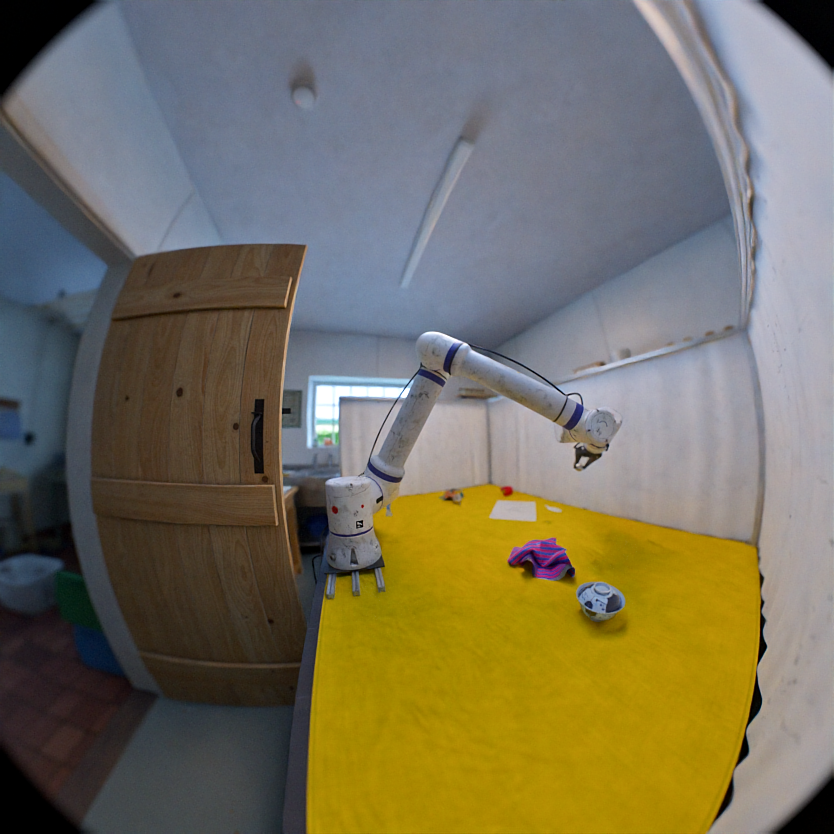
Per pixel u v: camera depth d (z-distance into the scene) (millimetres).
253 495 504
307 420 2285
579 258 1232
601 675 179
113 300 321
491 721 155
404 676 246
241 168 492
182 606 359
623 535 617
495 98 350
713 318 707
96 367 304
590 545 615
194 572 405
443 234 1160
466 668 259
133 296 345
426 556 697
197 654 333
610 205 733
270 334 569
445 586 521
